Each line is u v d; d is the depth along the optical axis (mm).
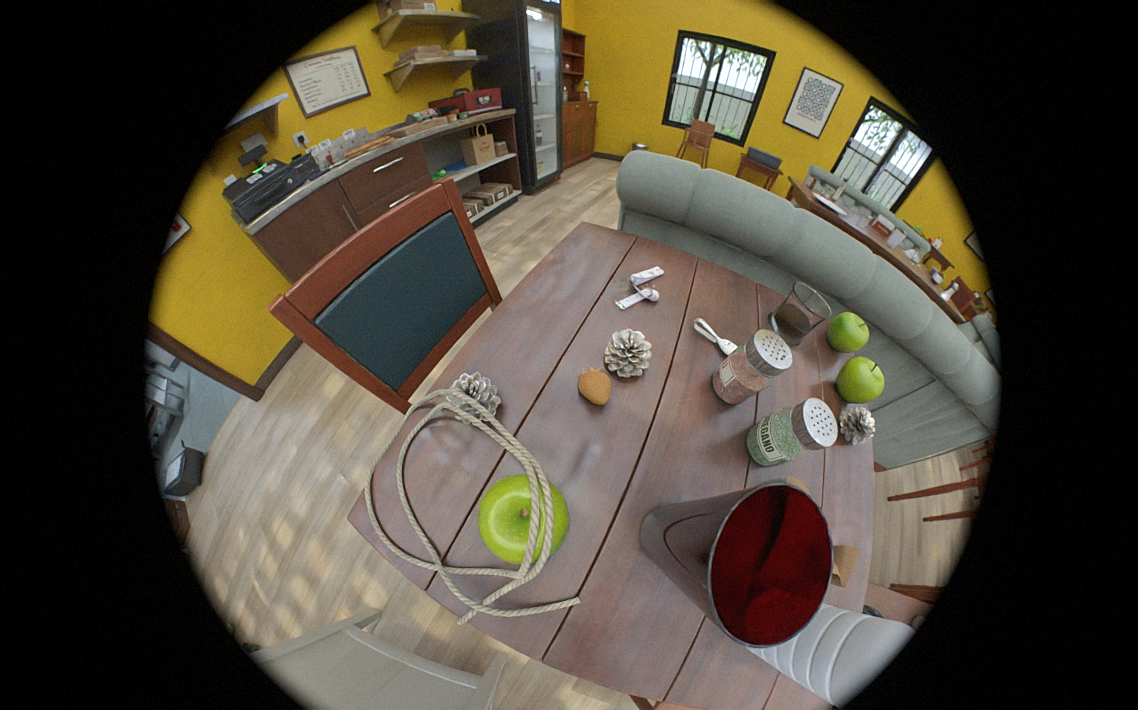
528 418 280
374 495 226
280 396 1057
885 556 616
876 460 707
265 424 955
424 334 489
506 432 229
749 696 114
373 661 348
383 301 375
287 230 641
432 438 264
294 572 606
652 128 2435
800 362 327
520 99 1363
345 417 1021
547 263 421
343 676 247
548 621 176
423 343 495
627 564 204
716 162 2437
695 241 549
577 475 249
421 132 941
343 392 1091
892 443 595
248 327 859
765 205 363
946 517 490
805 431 175
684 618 173
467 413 235
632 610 181
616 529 222
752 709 103
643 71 1811
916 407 438
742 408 287
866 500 210
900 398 461
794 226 358
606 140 2838
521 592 189
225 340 733
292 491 798
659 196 450
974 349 203
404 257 377
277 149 566
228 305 699
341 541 729
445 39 846
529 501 174
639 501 236
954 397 305
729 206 395
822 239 337
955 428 339
